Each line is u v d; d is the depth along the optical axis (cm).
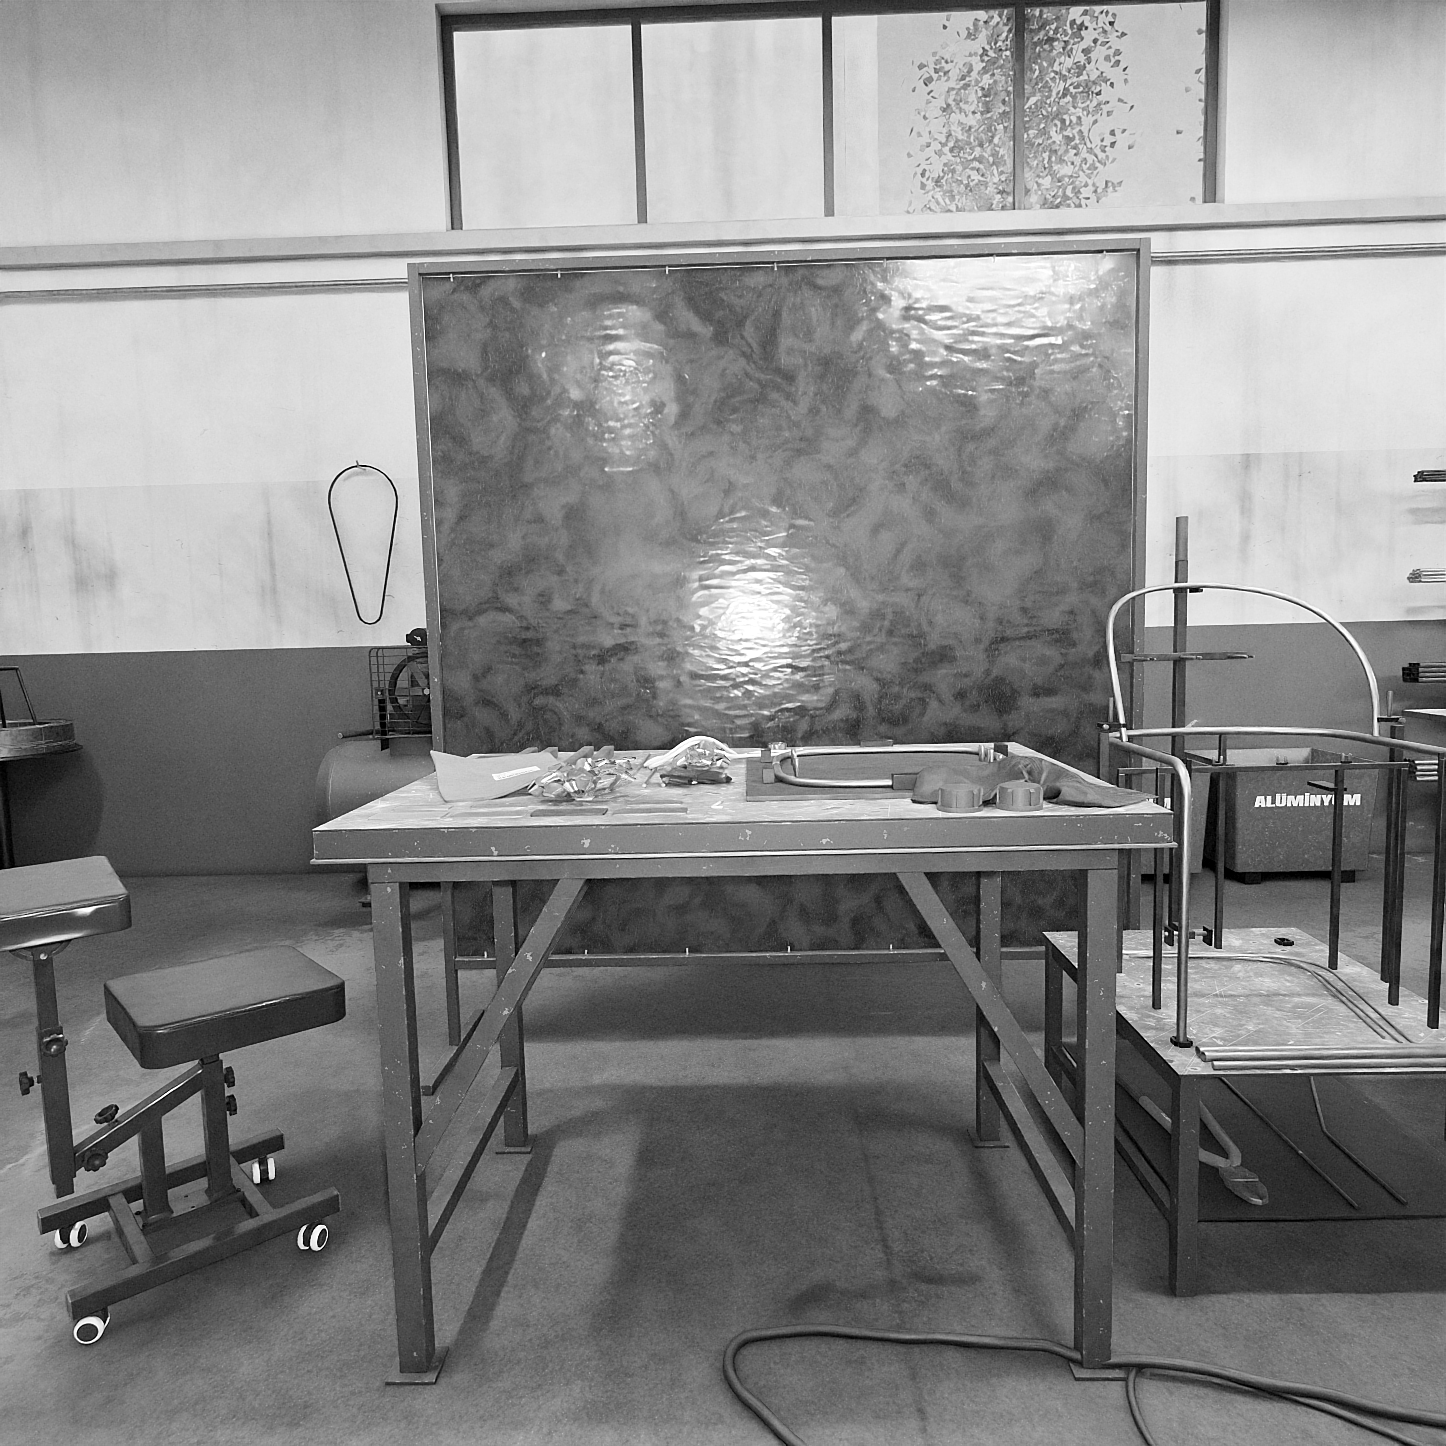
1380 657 420.2
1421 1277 155.8
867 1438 127.7
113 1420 133.8
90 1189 190.4
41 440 423.9
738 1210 178.2
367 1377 140.4
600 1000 280.7
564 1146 201.8
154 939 348.5
